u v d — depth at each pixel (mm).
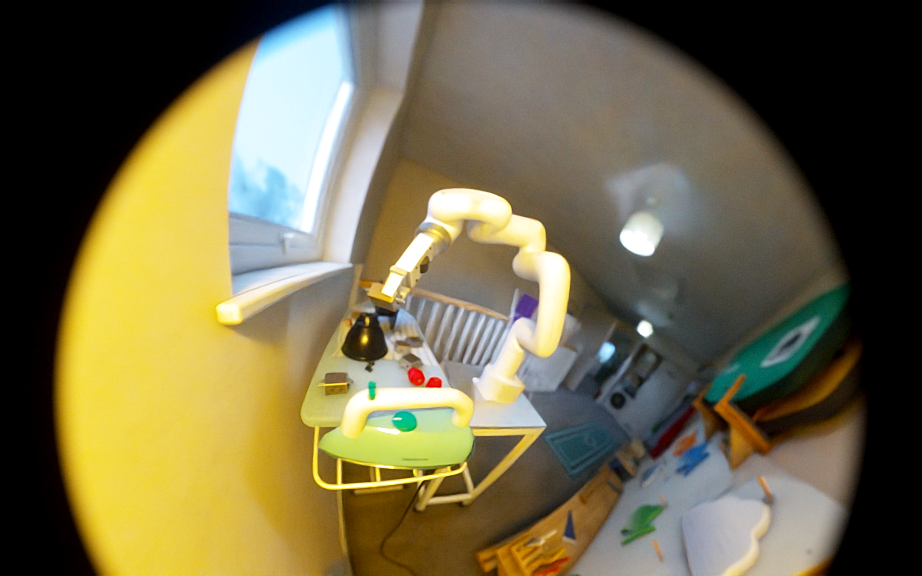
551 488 1384
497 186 1168
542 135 402
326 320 570
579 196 815
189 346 53
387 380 434
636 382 3508
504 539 920
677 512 297
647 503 543
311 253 483
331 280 510
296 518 243
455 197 208
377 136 301
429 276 1997
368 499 866
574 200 898
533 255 322
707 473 283
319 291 413
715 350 1084
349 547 609
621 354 6023
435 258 1862
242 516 98
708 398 410
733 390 196
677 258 664
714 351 1119
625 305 2620
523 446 647
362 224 716
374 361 479
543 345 411
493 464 1429
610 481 1069
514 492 1256
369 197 602
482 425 480
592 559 475
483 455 1475
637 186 405
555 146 448
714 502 162
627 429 3226
